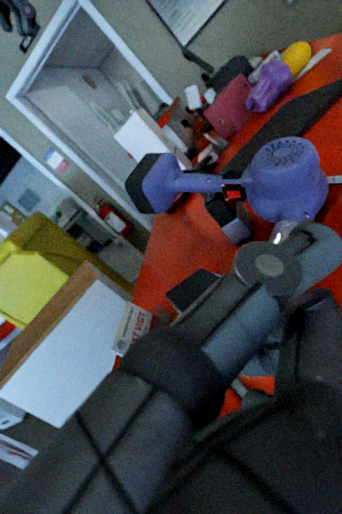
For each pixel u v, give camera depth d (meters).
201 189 0.387
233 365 0.069
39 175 6.202
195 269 0.468
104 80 5.546
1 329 3.458
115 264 4.698
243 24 2.081
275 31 2.086
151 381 0.060
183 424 0.054
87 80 4.596
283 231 0.295
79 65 4.745
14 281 2.436
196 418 0.059
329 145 0.423
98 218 3.036
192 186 0.392
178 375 0.061
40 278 2.434
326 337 0.079
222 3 2.016
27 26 0.398
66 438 0.052
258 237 0.396
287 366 0.068
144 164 0.422
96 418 0.053
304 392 0.057
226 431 0.050
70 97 3.216
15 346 1.814
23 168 6.148
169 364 0.062
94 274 1.615
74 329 1.519
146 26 2.136
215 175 0.377
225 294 0.080
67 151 2.680
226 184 0.353
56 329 1.488
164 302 0.470
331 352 0.072
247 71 1.302
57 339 1.497
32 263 2.365
